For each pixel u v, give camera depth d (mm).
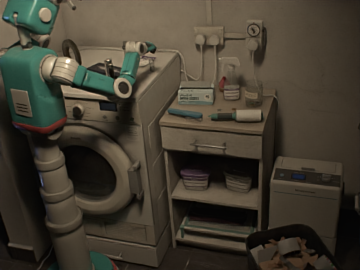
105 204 2213
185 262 2437
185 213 2647
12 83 1659
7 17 1598
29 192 2367
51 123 1714
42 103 1656
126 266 2436
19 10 1575
